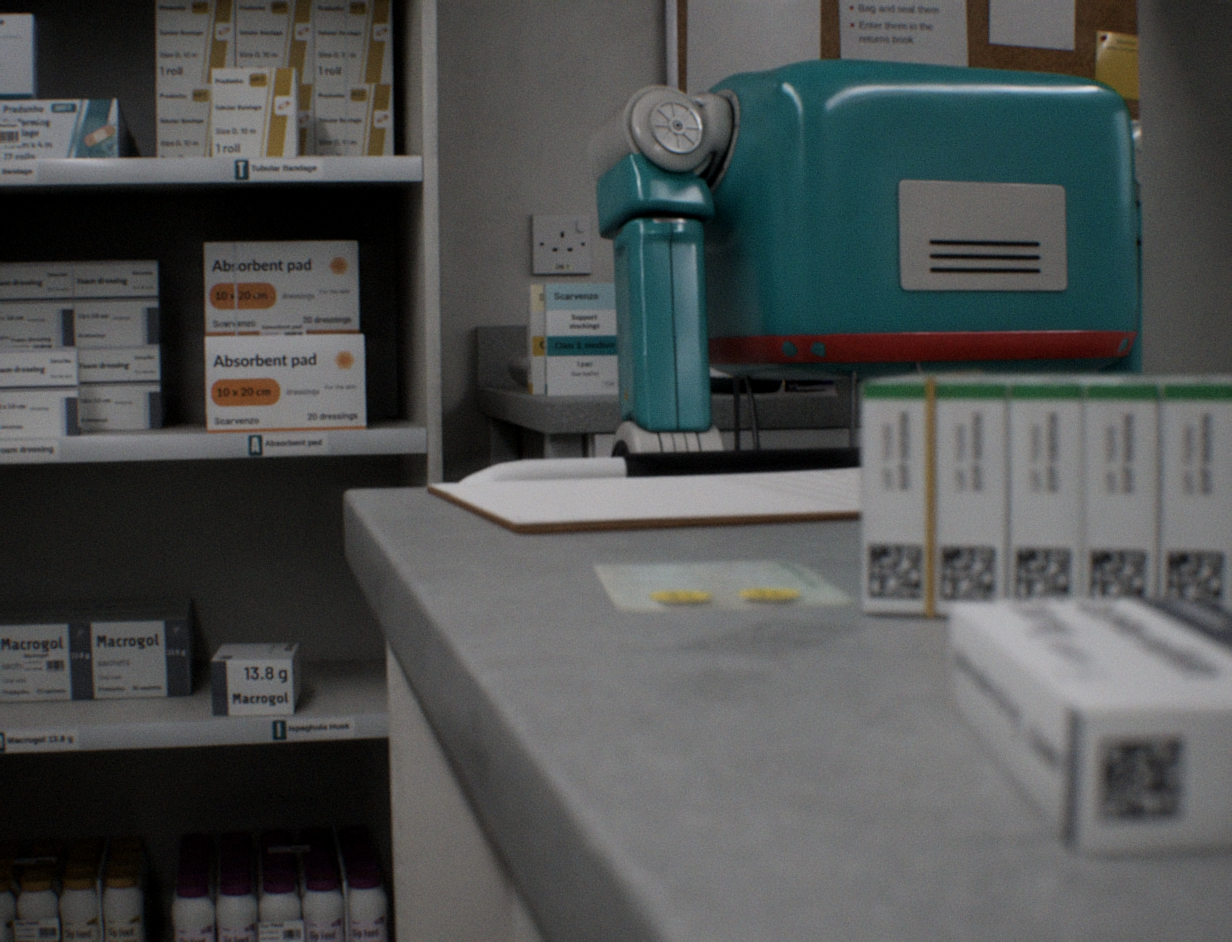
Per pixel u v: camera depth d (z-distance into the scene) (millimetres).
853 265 1695
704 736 395
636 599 593
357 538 909
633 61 2758
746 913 274
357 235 2678
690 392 1690
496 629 539
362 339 2332
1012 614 398
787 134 1683
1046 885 283
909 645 503
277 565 2684
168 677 2439
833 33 2809
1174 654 346
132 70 2595
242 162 2239
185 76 2399
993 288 1753
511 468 1041
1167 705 300
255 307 2385
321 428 2326
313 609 2699
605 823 327
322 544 2696
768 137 1697
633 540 759
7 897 2414
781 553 710
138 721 2285
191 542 2656
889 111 1704
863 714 415
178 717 2310
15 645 2395
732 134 1749
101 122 2267
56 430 2281
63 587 2620
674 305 1696
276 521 2680
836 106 1684
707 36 2767
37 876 2437
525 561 695
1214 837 299
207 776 2681
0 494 2593
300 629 2697
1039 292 1777
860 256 1697
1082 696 309
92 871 2491
